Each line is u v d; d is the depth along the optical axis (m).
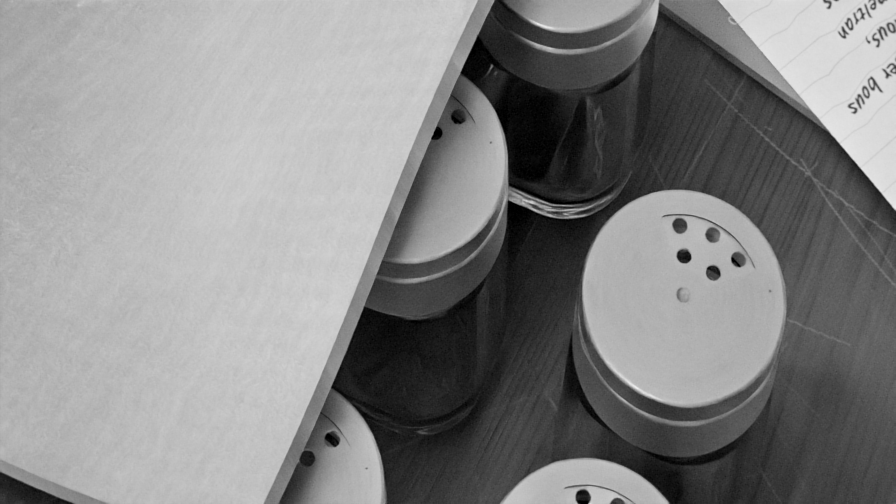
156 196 0.535
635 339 0.506
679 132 0.612
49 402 0.500
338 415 0.498
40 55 0.581
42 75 0.575
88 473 0.486
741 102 0.616
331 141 0.514
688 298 0.510
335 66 0.530
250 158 0.527
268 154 0.524
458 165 0.524
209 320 0.502
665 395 0.501
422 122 0.502
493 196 0.521
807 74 0.615
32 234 0.534
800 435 0.576
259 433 0.477
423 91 0.507
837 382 0.582
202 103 0.552
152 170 0.542
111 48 0.581
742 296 0.511
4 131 0.559
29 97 0.569
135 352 0.504
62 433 0.494
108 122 0.560
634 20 0.546
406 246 0.515
